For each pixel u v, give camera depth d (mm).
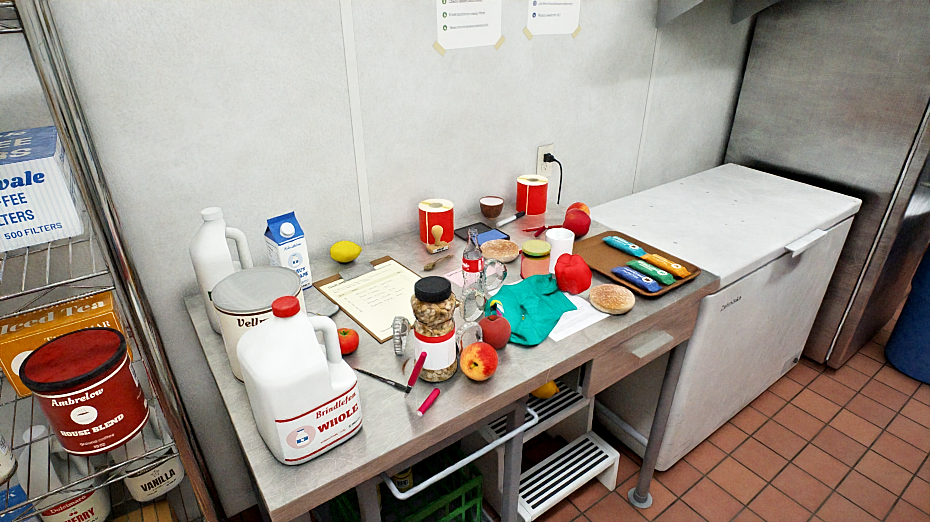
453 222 1487
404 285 1271
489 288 1256
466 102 1491
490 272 1333
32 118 934
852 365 2357
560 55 1628
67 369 781
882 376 2287
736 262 1484
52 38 879
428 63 1371
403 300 1211
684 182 2085
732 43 2157
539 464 1680
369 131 1349
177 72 1044
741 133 2332
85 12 919
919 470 1829
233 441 1478
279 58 1149
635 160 2075
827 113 2021
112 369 807
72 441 811
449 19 1355
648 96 1961
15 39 876
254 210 1253
